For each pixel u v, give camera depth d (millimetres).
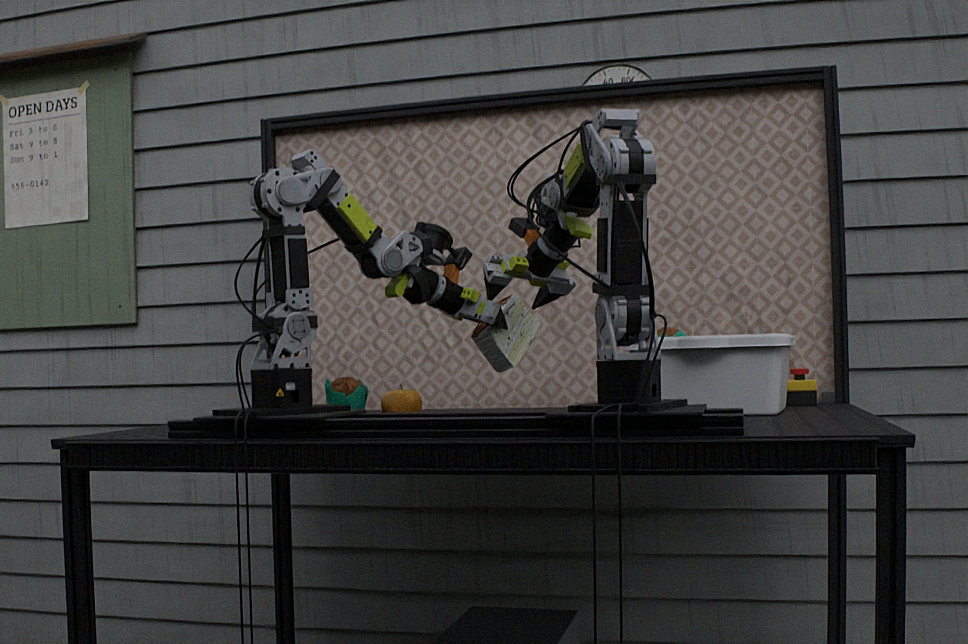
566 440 1626
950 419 2579
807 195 2409
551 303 2615
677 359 2052
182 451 1825
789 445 1499
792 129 2416
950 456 2570
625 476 2832
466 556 2972
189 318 3212
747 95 2448
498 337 2096
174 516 3242
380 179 2753
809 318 2415
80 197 3284
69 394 3348
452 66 2943
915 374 2603
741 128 2455
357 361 2785
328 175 1910
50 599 3381
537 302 2129
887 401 2618
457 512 2977
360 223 1951
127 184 3240
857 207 2632
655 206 2526
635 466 1573
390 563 3036
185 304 3220
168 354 3237
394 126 2737
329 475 3088
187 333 3209
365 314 2775
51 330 3358
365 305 2774
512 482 2924
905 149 2593
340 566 3081
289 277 1881
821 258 2403
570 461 1608
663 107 2513
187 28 3200
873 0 2609
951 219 2557
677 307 2515
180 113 3210
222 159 3166
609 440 1599
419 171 2718
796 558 2703
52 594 3380
